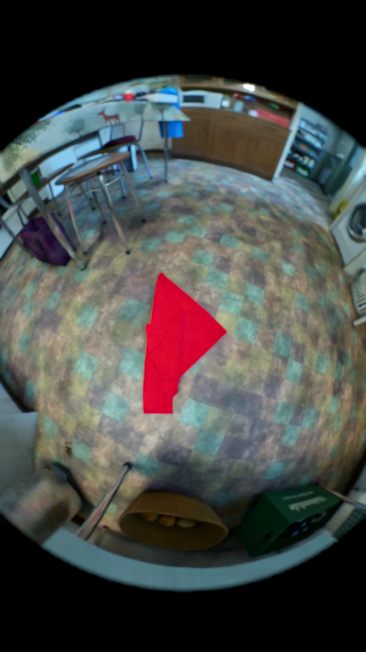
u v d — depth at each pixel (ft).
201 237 2.420
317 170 4.401
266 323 2.047
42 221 1.568
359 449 1.371
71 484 1.193
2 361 1.651
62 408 1.604
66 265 2.203
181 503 1.132
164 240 2.367
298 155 4.179
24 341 1.801
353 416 1.645
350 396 1.764
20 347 1.767
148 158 4.022
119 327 1.944
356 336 2.105
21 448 1.019
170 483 1.428
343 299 2.322
